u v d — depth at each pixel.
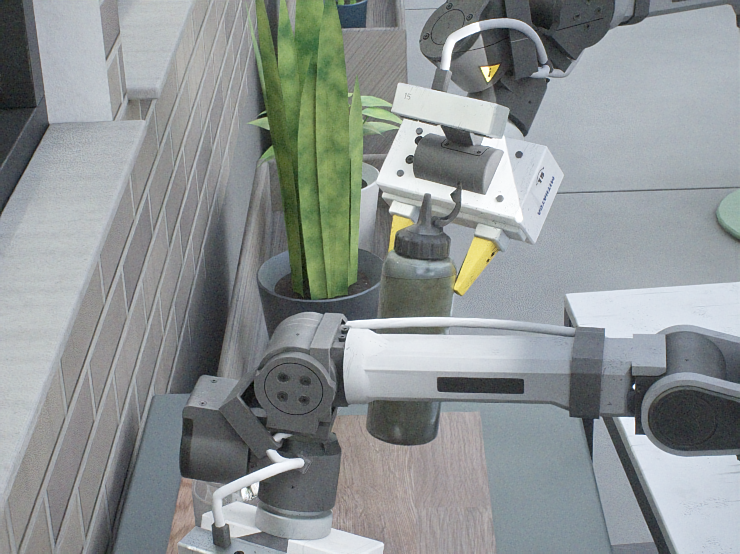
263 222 2.431
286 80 1.921
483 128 1.188
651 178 3.526
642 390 1.070
